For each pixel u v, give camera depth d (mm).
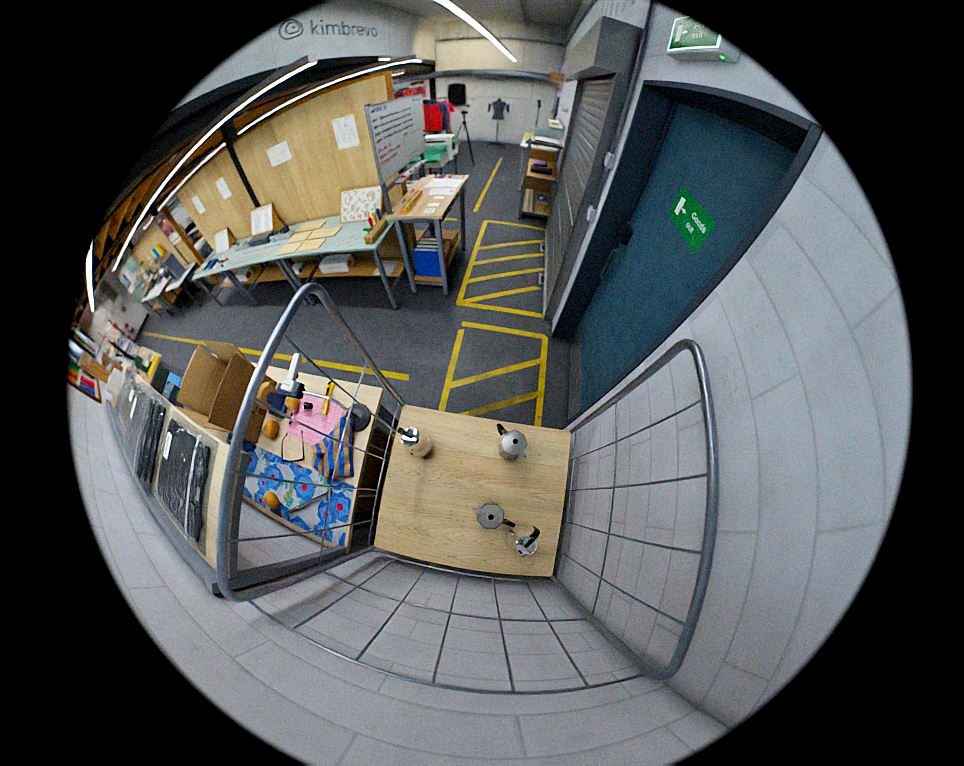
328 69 912
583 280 1584
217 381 875
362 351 653
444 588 731
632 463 642
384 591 585
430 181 1791
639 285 1003
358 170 1403
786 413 190
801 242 125
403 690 189
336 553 704
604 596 532
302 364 2067
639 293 1003
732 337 324
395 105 896
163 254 1431
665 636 249
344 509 842
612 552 595
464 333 2240
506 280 2523
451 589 733
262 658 114
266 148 923
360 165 1360
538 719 143
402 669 249
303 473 880
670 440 491
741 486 253
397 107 927
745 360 289
